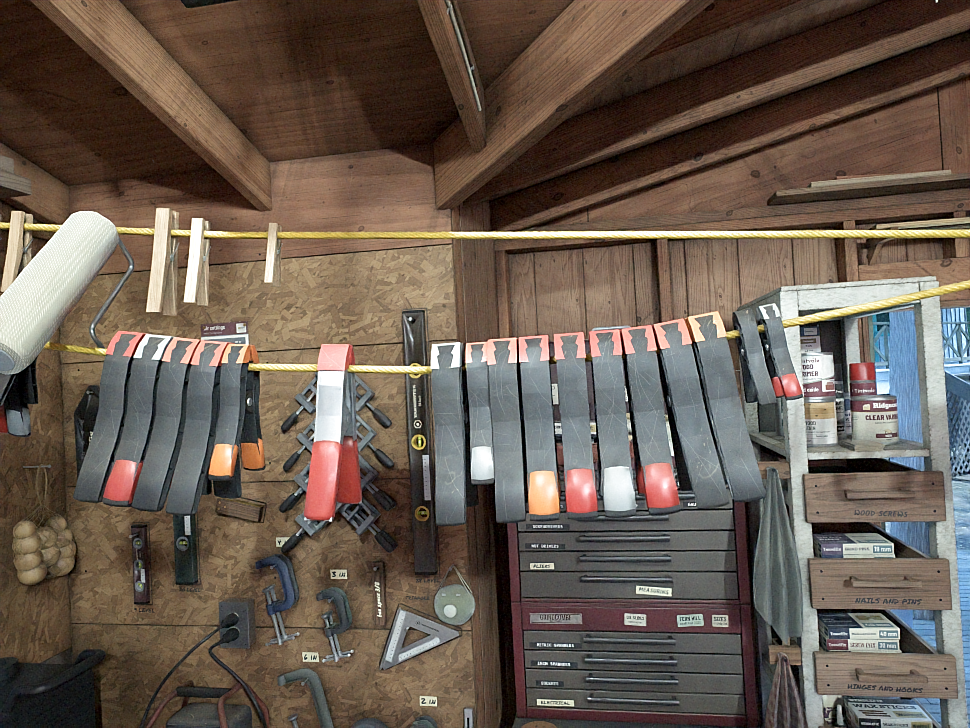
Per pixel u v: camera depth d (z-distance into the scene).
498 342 0.735
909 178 2.120
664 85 1.862
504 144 1.533
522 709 1.935
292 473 1.874
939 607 1.567
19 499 1.847
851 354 2.124
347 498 0.807
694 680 1.852
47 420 1.953
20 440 1.860
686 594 1.859
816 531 2.145
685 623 1.857
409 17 1.379
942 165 2.306
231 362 0.762
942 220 2.043
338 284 1.857
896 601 1.583
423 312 1.796
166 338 0.783
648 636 1.876
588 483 0.684
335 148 1.836
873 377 1.842
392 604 1.817
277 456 1.883
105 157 1.872
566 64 1.352
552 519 0.682
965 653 4.085
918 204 2.233
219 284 1.922
